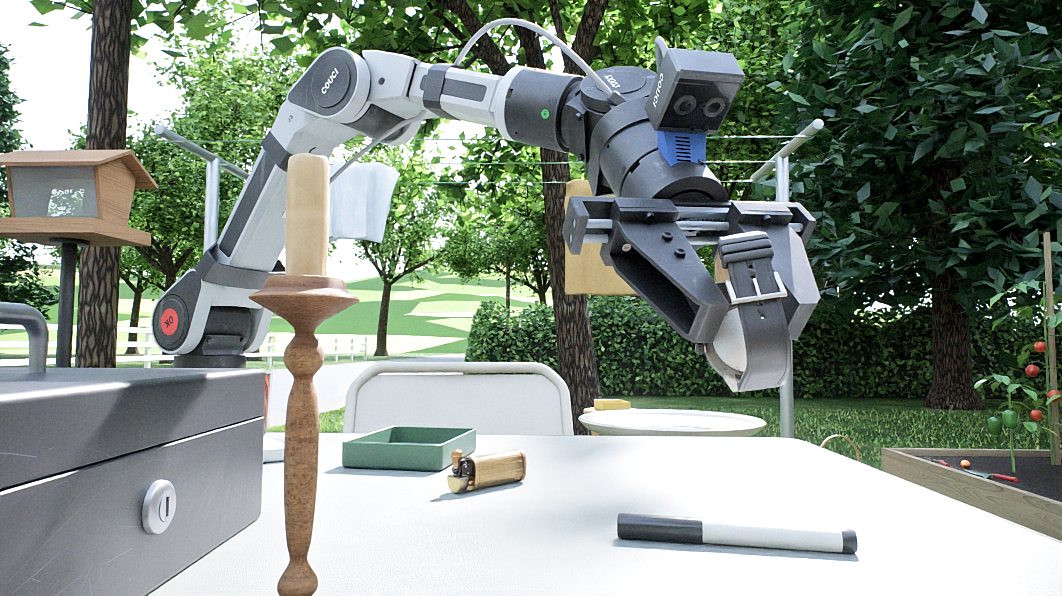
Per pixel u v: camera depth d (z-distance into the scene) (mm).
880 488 550
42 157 1830
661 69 381
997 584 328
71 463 252
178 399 333
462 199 8648
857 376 10755
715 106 382
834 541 374
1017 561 364
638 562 359
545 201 6451
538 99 494
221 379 382
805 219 398
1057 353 10719
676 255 342
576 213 362
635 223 363
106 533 274
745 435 1644
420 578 333
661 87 381
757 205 386
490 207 8767
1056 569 351
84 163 1780
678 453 723
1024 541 401
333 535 407
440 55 6761
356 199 3221
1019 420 7501
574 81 497
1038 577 339
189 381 345
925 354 10757
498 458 548
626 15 7755
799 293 334
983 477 3145
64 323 1872
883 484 566
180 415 335
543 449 747
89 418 263
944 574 343
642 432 1606
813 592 317
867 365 10844
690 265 338
